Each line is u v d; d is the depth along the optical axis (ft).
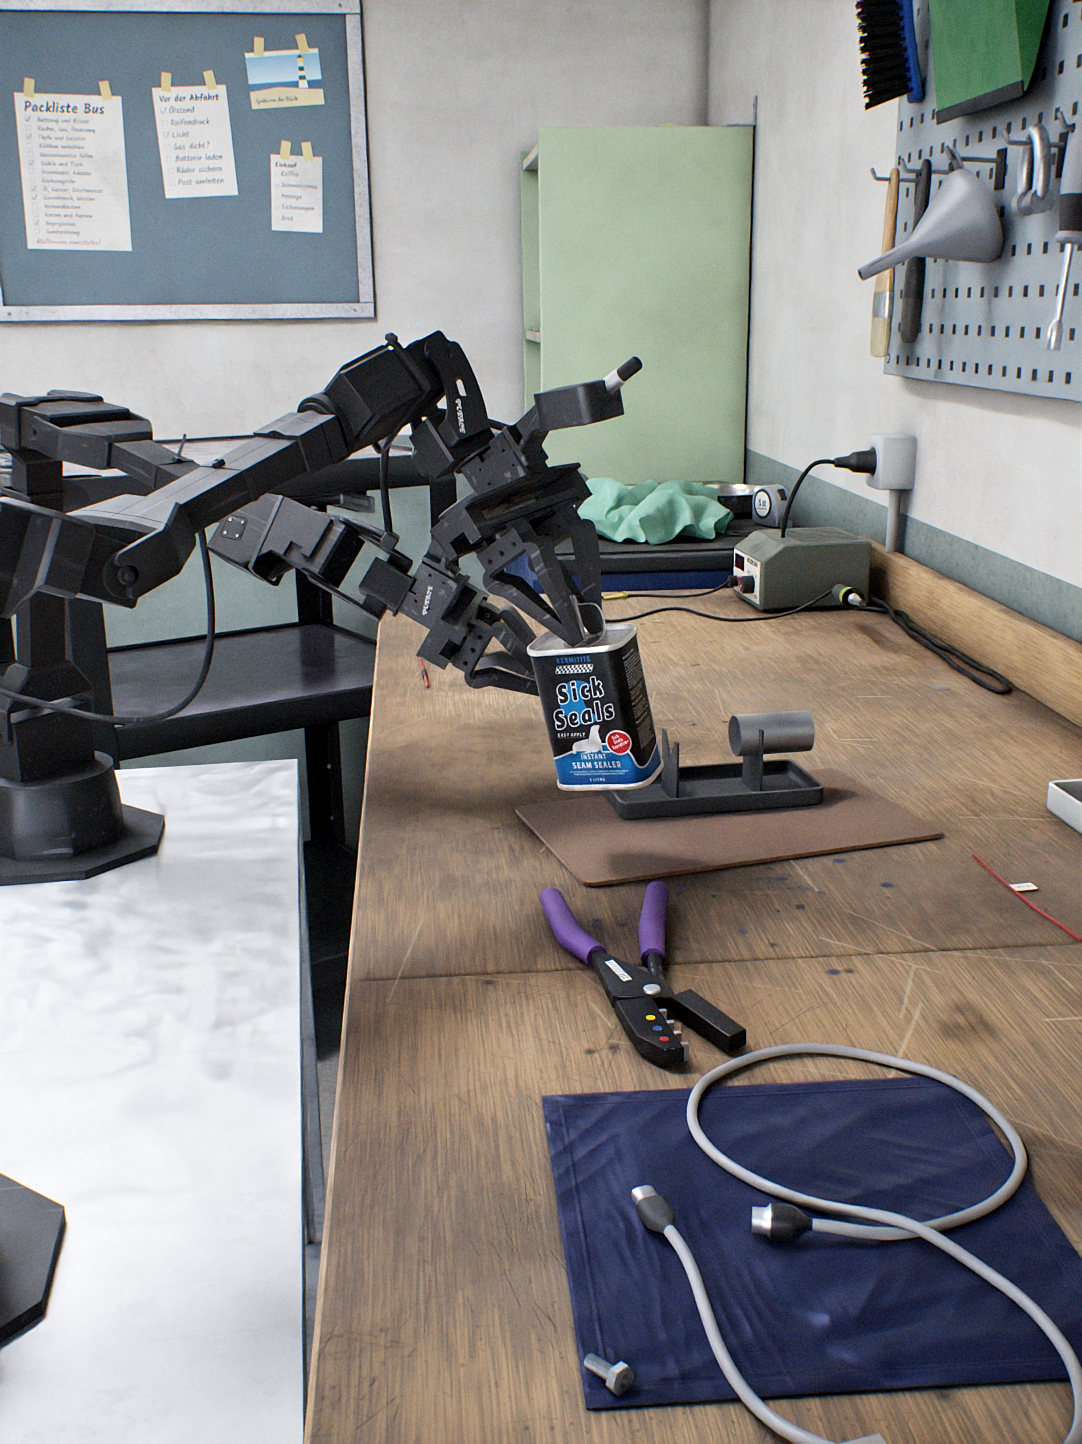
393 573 3.746
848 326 6.988
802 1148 2.284
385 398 3.003
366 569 10.714
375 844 3.607
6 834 4.535
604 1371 1.796
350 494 8.614
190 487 2.835
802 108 7.656
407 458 7.792
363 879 3.388
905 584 6.053
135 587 2.597
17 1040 3.485
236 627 10.746
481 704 4.858
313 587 9.691
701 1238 2.069
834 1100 2.420
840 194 7.044
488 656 3.889
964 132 5.255
